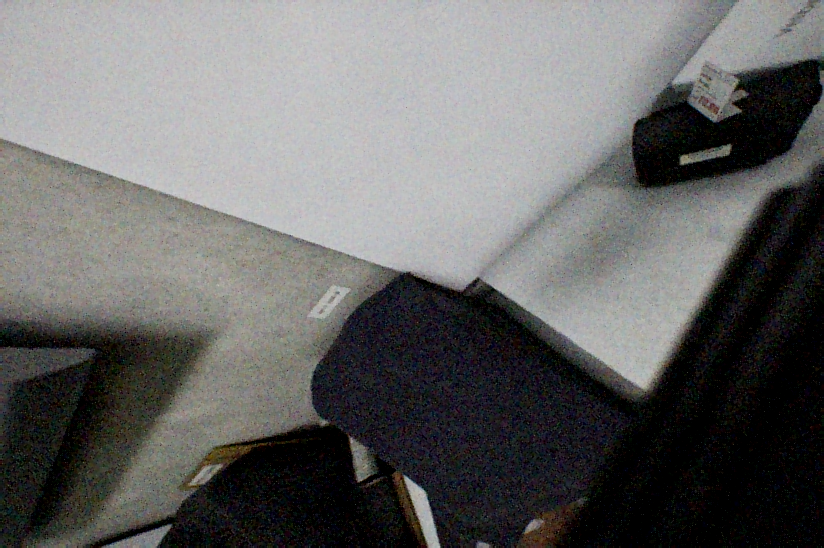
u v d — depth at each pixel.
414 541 0.415
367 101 0.186
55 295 0.217
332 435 0.698
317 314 0.363
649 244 0.242
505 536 0.337
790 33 0.174
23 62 0.127
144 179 0.174
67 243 0.195
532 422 0.247
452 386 0.266
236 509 0.425
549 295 0.292
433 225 0.286
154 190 0.192
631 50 0.226
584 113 0.253
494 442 0.263
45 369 0.188
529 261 0.329
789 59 0.174
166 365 0.322
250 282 0.283
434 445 0.287
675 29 0.226
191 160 0.176
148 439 0.421
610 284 0.252
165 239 0.219
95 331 0.253
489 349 0.247
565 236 0.308
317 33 0.155
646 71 0.245
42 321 0.227
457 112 0.213
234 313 0.305
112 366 0.291
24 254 0.189
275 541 0.375
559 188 0.313
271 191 0.206
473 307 0.373
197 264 0.245
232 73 0.154
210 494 0.451
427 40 0.174
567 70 0.219
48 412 0.217
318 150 0.197
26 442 0.226
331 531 0.374
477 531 0.335
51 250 0.194
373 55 0.170
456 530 0.331
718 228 0.212
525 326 0.431
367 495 0.445
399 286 0.303
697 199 0.230
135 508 0.602
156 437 0.426
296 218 0.228
